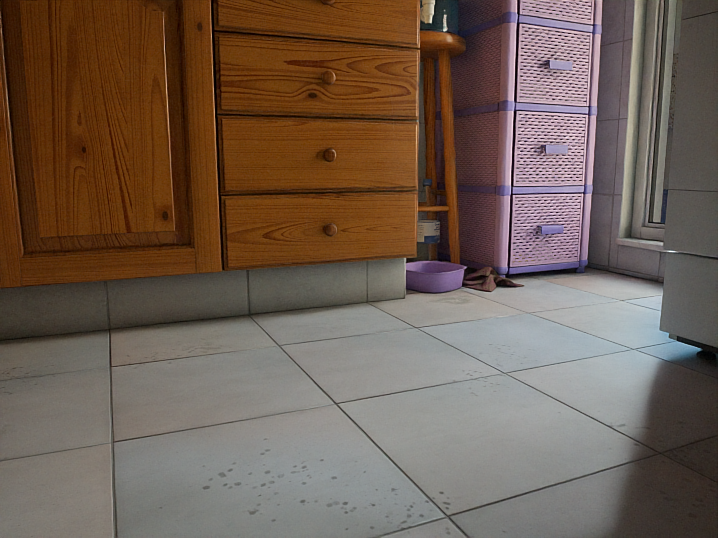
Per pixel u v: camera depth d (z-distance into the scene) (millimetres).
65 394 906
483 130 1823
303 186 1332
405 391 924
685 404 860
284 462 699
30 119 1088
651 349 1124
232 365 1044
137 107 1163
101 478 659
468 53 1863
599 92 1945
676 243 1016
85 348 1140
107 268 1189
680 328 1032
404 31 1370
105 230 1176
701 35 938
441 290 1633
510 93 1699
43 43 1076
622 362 1051
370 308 1465
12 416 823
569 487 640
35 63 1076
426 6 1598
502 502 612
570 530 563
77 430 781
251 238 1303
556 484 648
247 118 1260
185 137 1214
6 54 1062
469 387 936
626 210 1914
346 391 922
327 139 1337
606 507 600
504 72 1691
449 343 1172
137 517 585
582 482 650
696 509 593
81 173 1141
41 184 1115
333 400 888
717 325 965
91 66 1116
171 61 1180
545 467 684
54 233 1138
